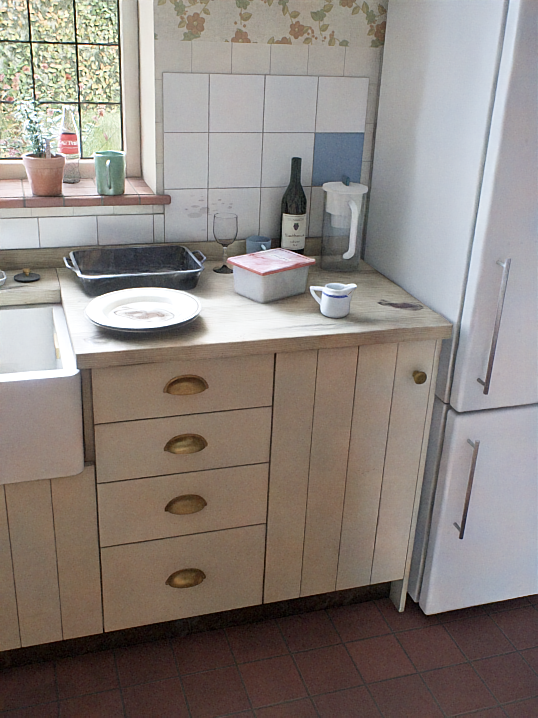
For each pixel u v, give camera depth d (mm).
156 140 2138
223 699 1989
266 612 2240
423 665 2123
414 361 1967
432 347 1967
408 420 2035
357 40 2194
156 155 2154
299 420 1933
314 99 2217
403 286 2198
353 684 2052
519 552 2248
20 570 1864
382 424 2015
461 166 1865
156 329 1736
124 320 1803
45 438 1695
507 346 1941
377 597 2349
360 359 1916
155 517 1919
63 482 1806
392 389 1985
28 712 1926
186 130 2145
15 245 2129
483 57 1744
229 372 1822
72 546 1881
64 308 1916
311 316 1920
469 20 1783
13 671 2041
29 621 1929
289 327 1847
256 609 2224
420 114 2029
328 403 1939
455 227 1913
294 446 1960
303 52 2163
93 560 1914
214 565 2032
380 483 2090
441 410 2052
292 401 1905
